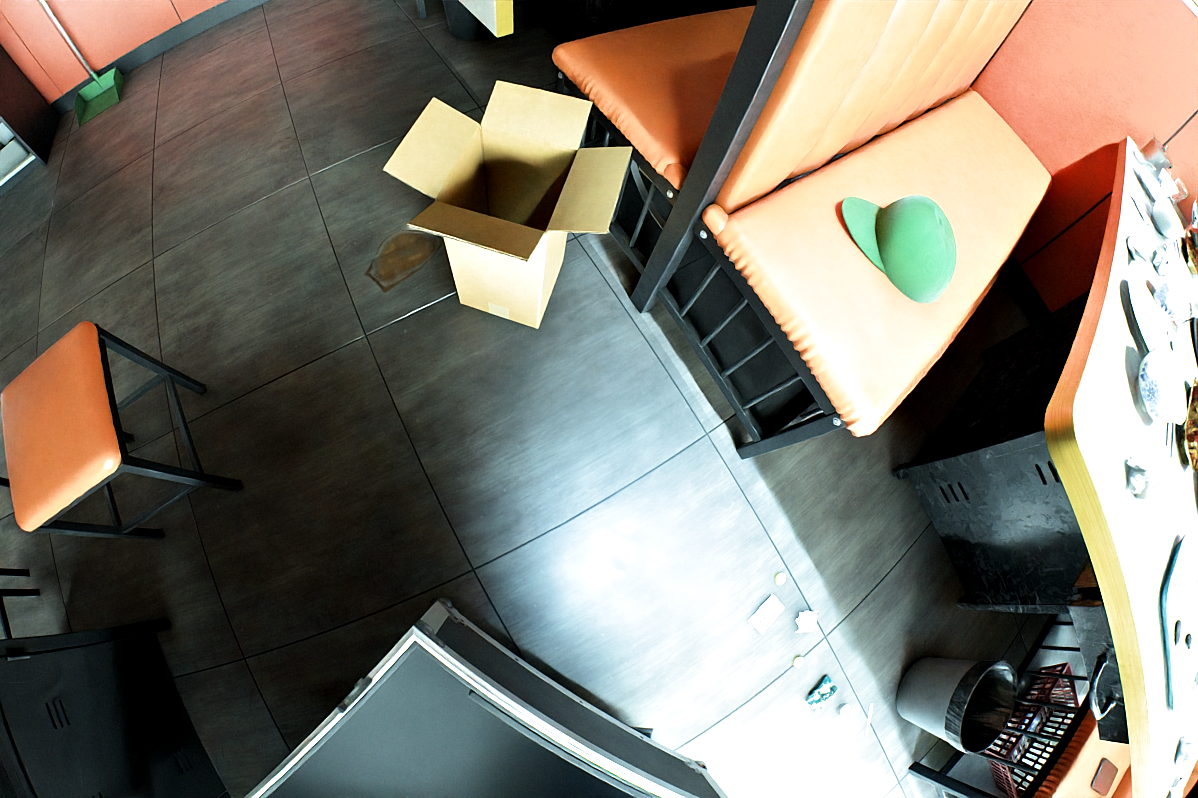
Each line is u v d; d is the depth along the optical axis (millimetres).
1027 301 1055
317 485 930
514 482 938
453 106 1449
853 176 736
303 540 873
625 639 781
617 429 986
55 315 1121
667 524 888
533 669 638
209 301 1138
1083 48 559
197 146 1427
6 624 553
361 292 1144
